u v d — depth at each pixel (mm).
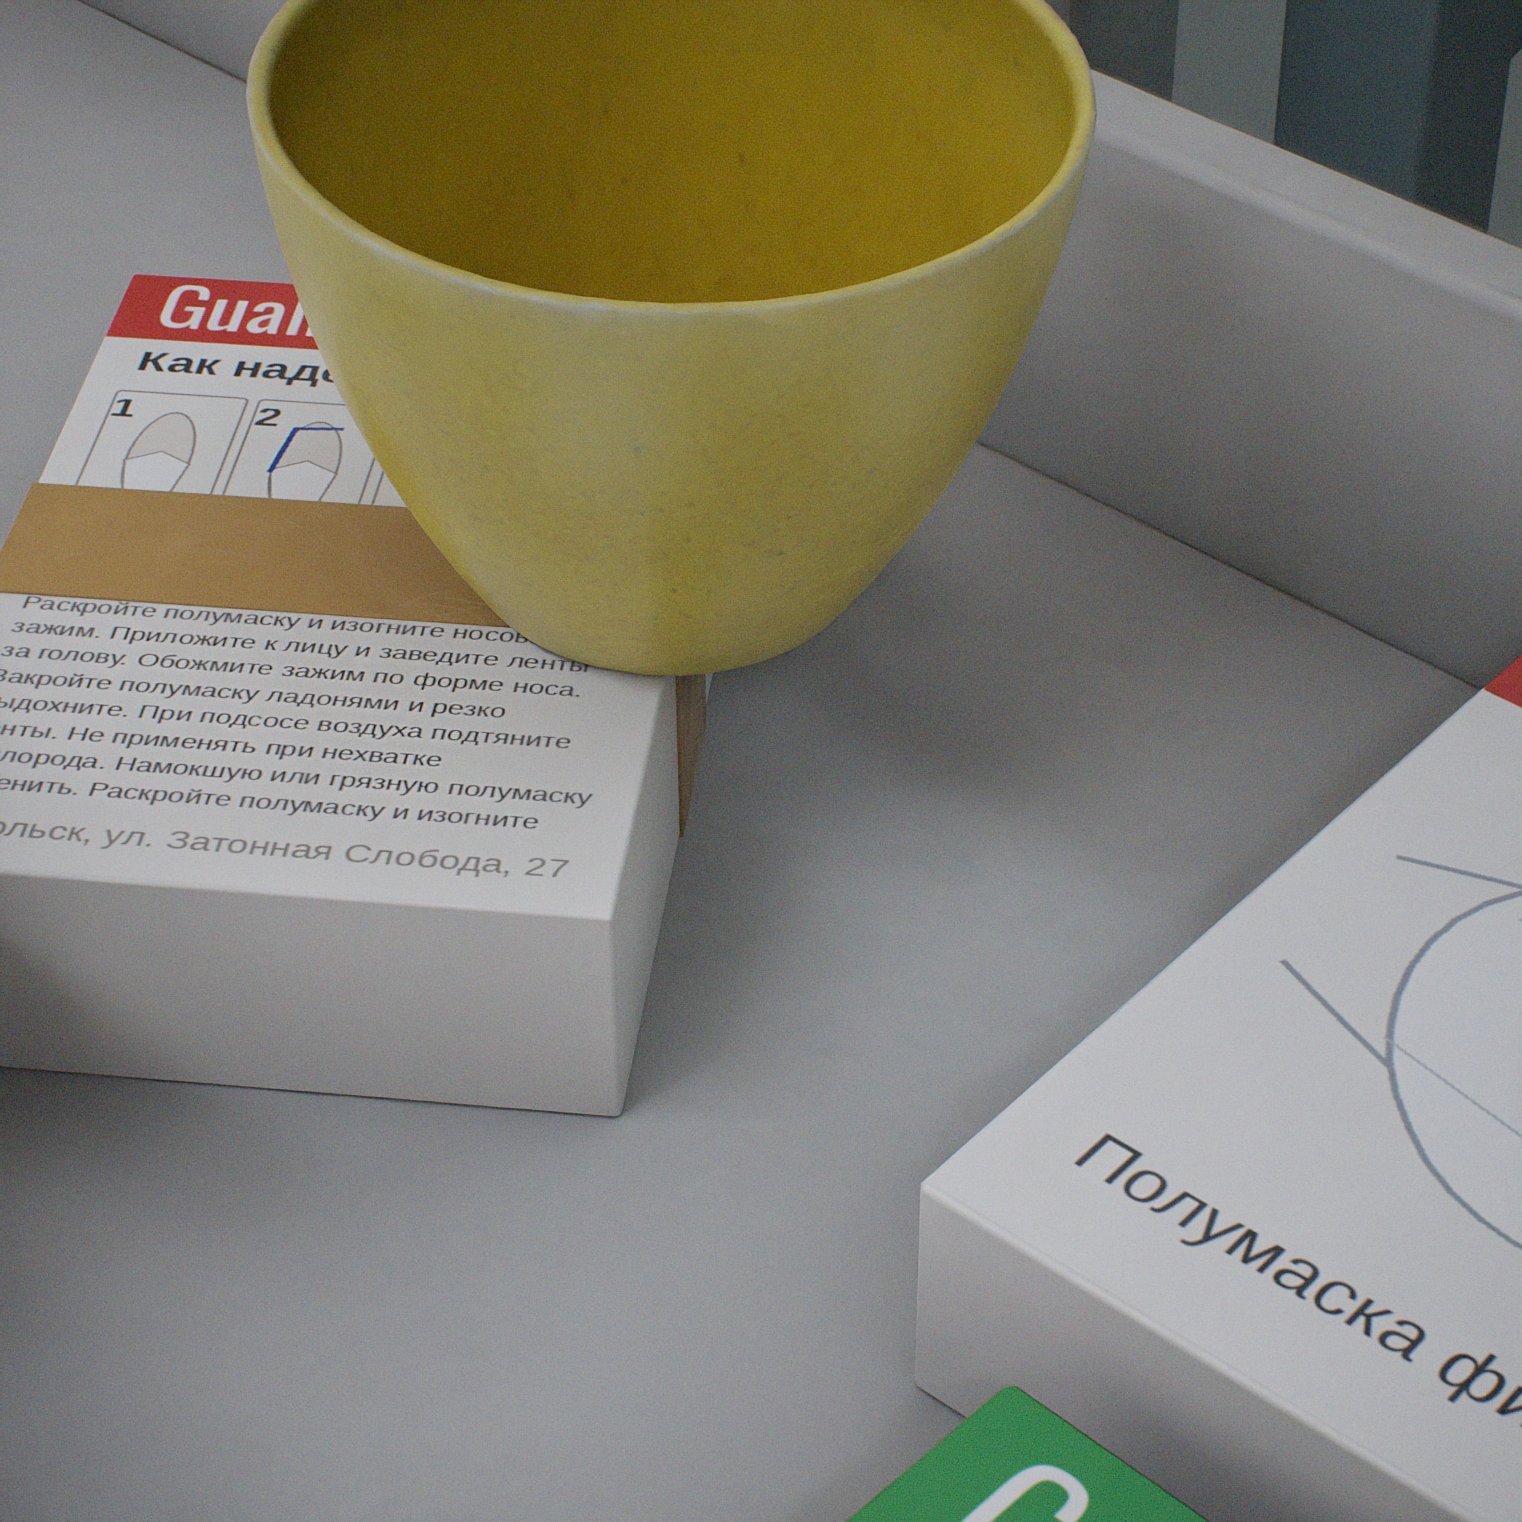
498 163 495
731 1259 443
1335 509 529
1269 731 518
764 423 424
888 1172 454
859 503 444
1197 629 536
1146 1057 422
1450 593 522
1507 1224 402
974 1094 464
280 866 447
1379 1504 380
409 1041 457
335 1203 450
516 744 464
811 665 530
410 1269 442
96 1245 445
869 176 495
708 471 429
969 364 436
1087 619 537
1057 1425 389
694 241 506
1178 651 532
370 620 484
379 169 481
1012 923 488
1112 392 548
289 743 465
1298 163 517
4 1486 418
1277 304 518
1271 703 523
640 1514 414
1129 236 531
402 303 422
